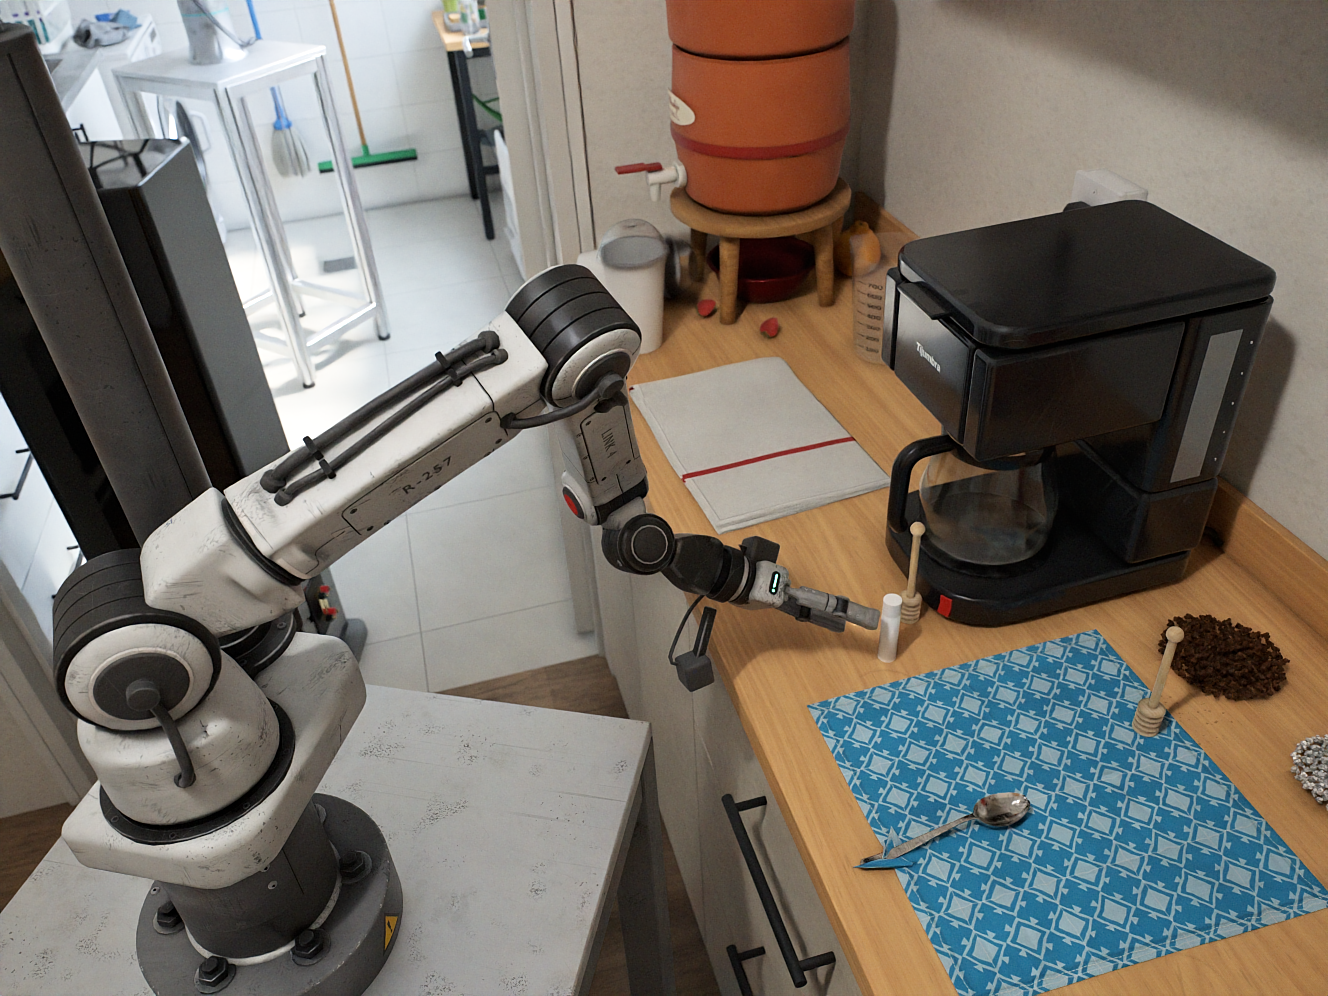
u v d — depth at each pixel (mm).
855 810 790
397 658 2223
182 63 2818
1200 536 931
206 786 574
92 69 3046
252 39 3005
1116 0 1007
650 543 785
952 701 868
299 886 660
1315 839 747
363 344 3400
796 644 934
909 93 1439
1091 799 784
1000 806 780
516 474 2750
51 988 711
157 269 1517
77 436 1675
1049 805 782
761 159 1281
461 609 2336
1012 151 1228
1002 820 771
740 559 825
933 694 876
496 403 561
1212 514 1004
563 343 561
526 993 688
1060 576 931
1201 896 716
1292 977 668
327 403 3108
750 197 1321
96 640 515
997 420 784
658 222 1608
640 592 1469
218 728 568
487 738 865
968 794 794
